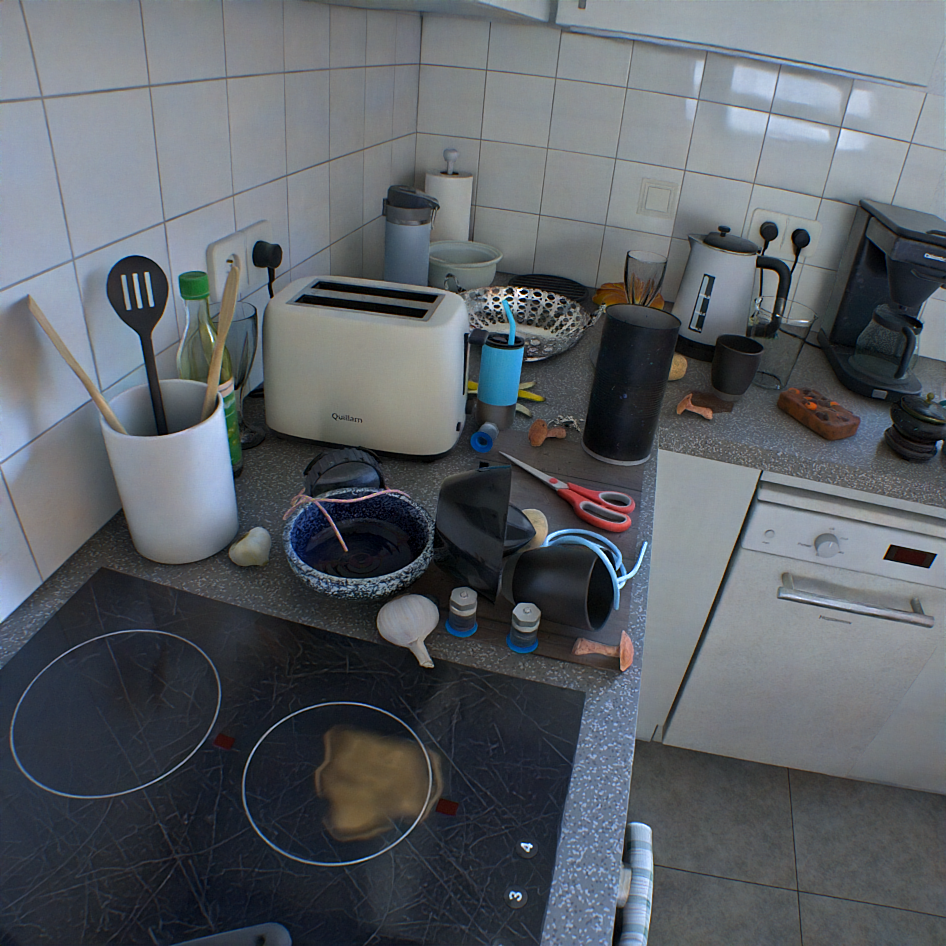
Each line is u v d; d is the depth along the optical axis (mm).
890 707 1316
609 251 1537
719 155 1371
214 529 716
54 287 603
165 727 543
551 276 1578
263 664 613
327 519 764
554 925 452
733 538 1197
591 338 1334
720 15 971
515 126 1429
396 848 484
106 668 584
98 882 431
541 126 1418
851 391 1271
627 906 635
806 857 1402
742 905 1307
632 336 862
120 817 473
